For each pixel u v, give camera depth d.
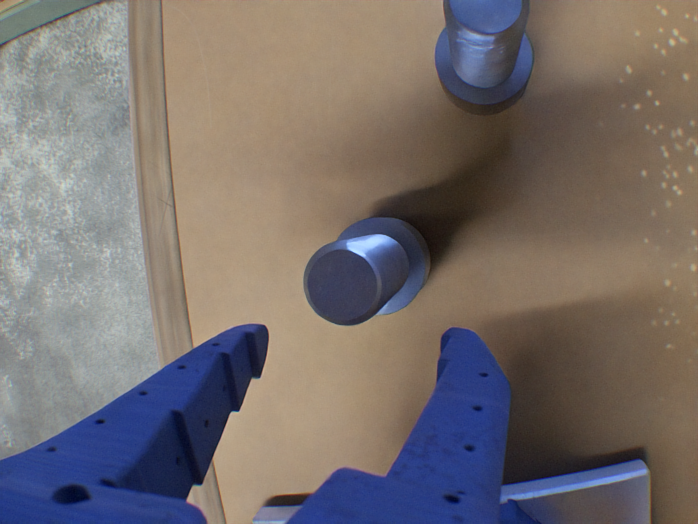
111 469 0.065
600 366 0.173
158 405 0.083
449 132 0.179
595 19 0.164
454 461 0.068
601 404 0.174
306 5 0.186
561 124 0.170
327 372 0.194
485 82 0.150
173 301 0.205
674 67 0.159
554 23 0.167
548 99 0.170
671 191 0.163
